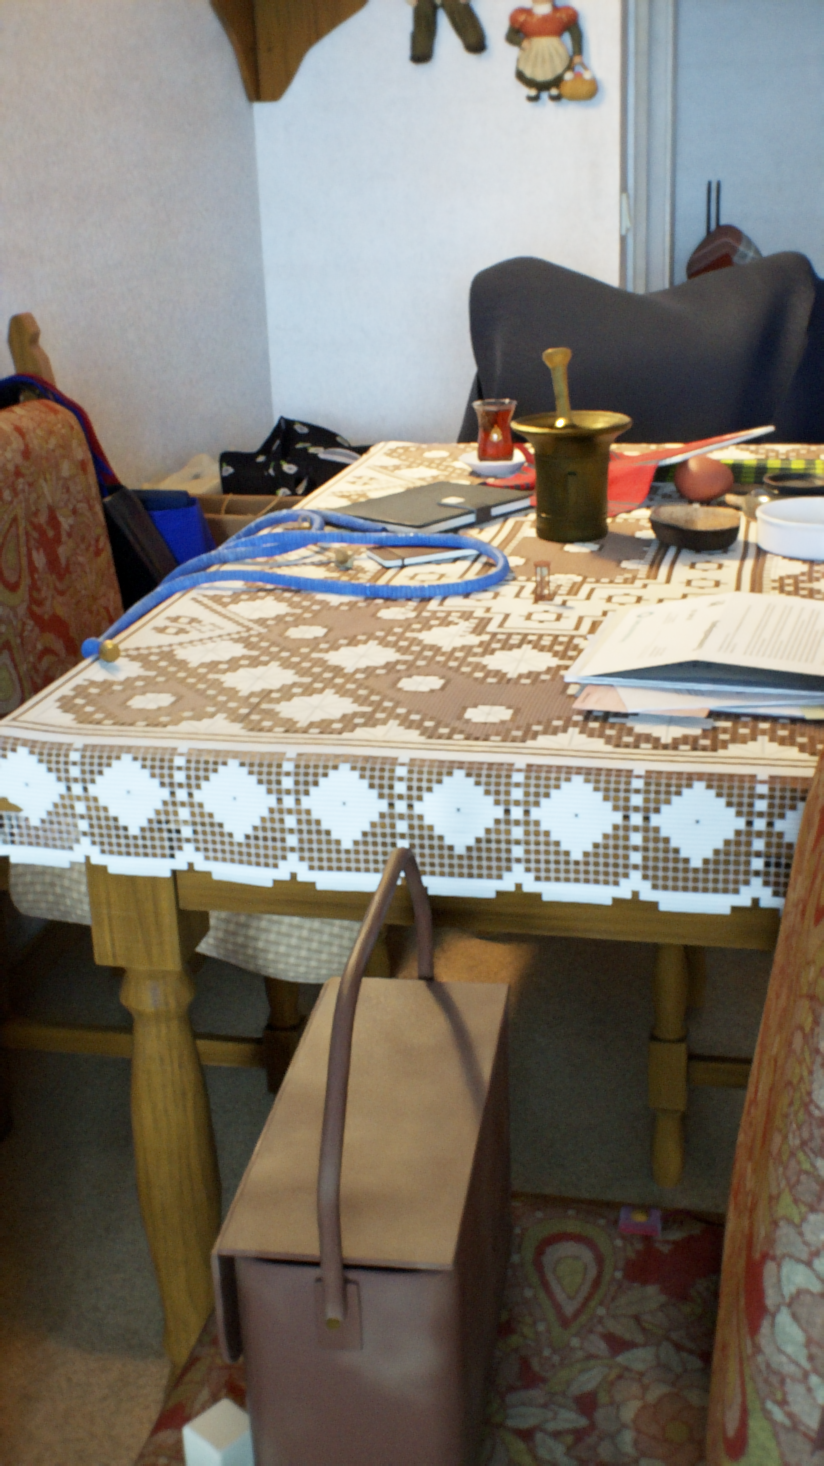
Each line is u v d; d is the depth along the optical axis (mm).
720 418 2549
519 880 1196
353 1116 907
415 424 3461
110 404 2677
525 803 1181
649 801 1159
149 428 2845
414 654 1458
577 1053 2237
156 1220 1487
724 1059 1877
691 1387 962
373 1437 823
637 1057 2222
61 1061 2262
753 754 1189
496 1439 929
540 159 3222
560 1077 2181
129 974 1424
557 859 1199
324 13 3200
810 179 4593
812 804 882
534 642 1484
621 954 2506
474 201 3278
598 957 2499
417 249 3335
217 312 3154
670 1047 1862
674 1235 1099
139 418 2799
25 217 2352
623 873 1191
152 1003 1413
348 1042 787
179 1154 1463
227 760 1220
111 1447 1576
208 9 3033
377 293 3384
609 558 1771
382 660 1444
